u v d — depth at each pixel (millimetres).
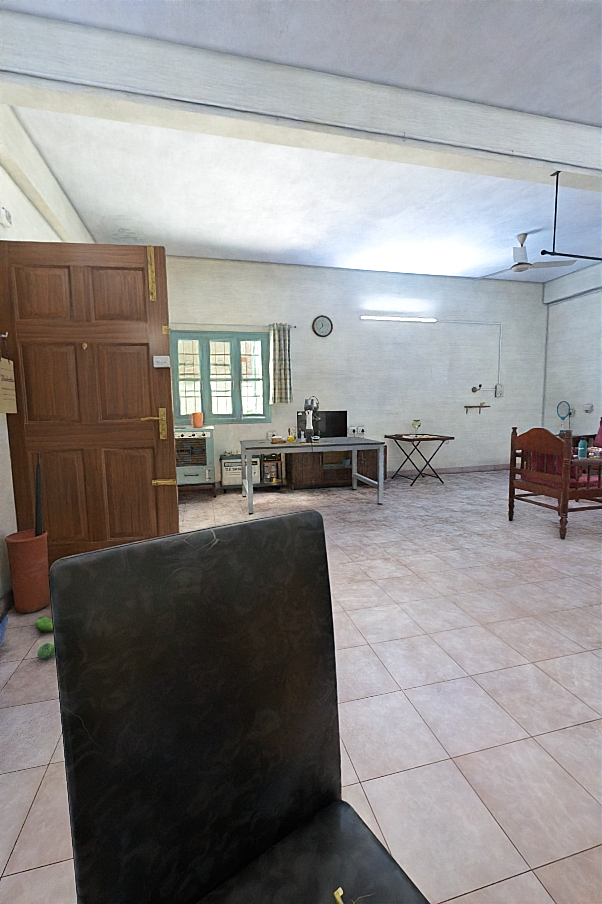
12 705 1466
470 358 6111
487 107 2537
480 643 1797
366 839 585
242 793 549
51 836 1012
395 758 1219
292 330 5390
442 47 2120
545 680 1550
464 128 2513
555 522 3594
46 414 2436
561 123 2681
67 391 2439
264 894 520
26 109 2505
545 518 3724
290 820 602
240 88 2170
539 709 1404
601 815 1041
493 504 4275
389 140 2402
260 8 1897
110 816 457
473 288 6002
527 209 3908
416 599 2214
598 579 2425
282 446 4023
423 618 2016
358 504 4374
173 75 2084
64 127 2670
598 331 5590
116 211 3810
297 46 2100
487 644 1789
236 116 2179
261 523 597
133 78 2041
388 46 2109
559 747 1248
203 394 5194
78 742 440
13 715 1418
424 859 947
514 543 3073
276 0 1861
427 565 2680
